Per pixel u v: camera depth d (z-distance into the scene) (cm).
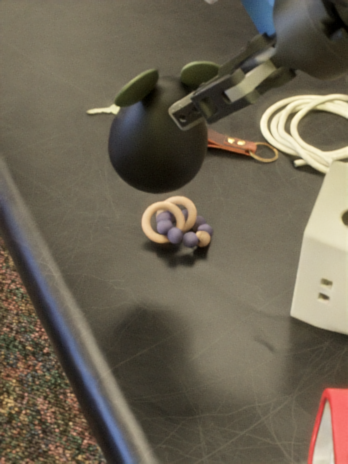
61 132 102.8
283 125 104.5
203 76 73.5
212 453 71.1
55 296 84.5
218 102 65.7
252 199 95.0
